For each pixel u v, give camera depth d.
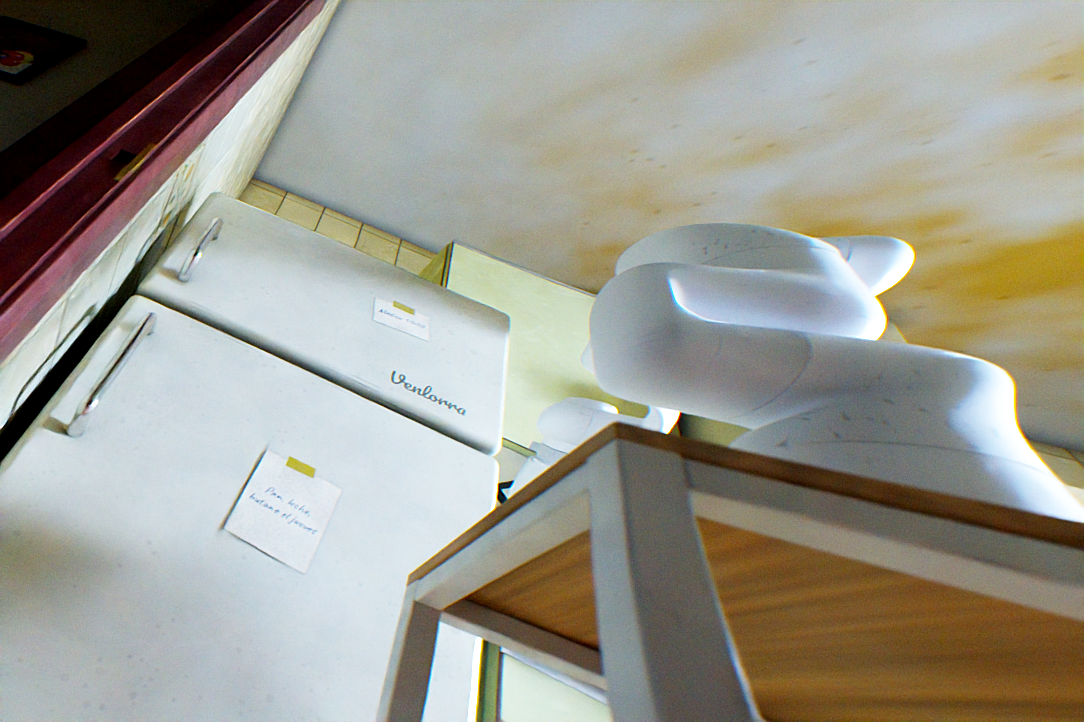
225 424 0.686
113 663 0.511
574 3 1.338
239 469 0.650
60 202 0.536
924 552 0.257
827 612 0.327
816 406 0.443
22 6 1.232
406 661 0.454
